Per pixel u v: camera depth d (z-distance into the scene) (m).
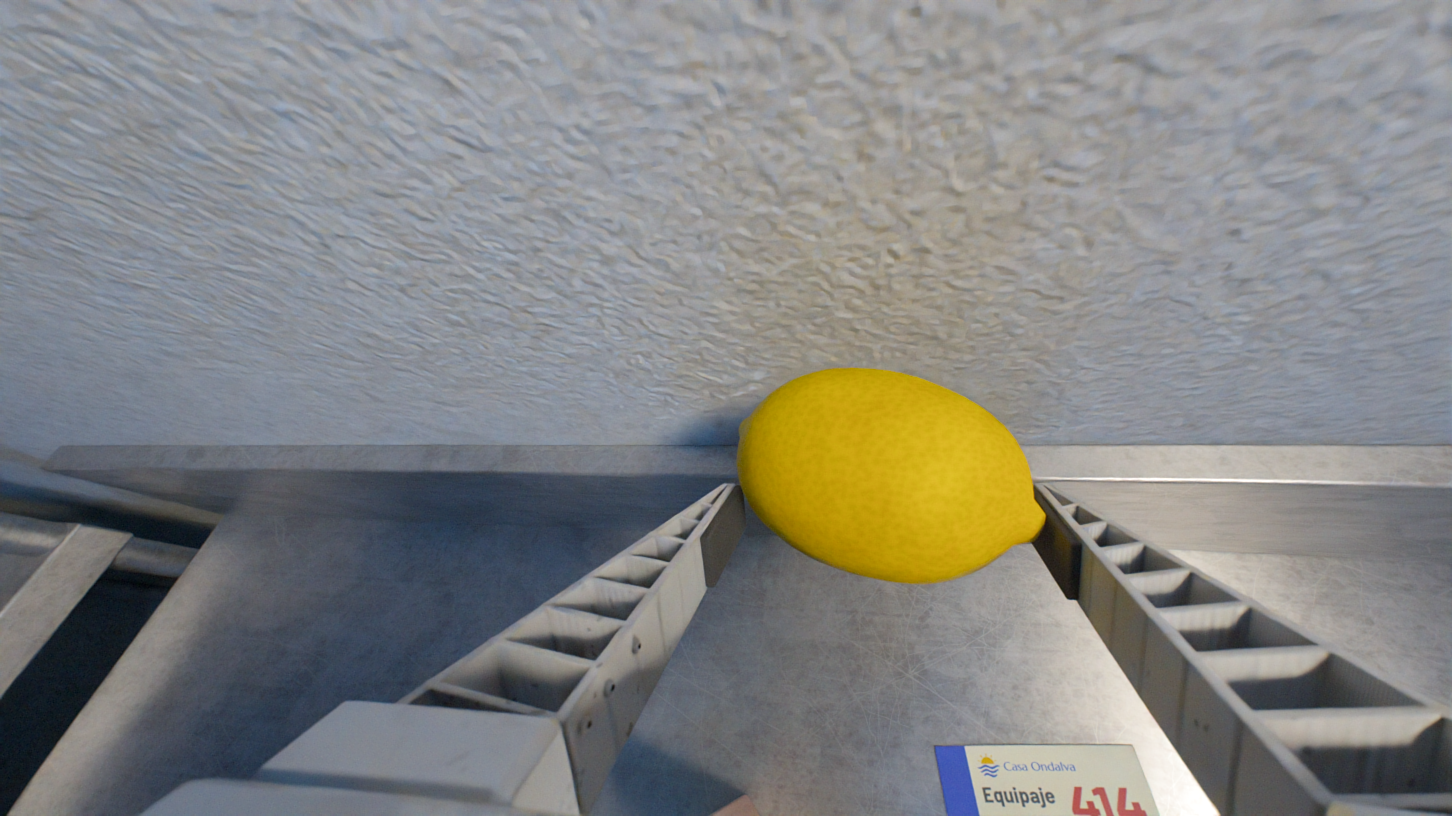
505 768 0.055
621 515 0.314
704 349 0.181
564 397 0.223
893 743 0.256
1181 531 0.248
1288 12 0.084
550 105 0.108
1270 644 0.075
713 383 0.201
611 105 0.106
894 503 0.105
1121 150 0.105
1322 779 0.060
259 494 0.353
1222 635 0.078
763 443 0.122
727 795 0.259
